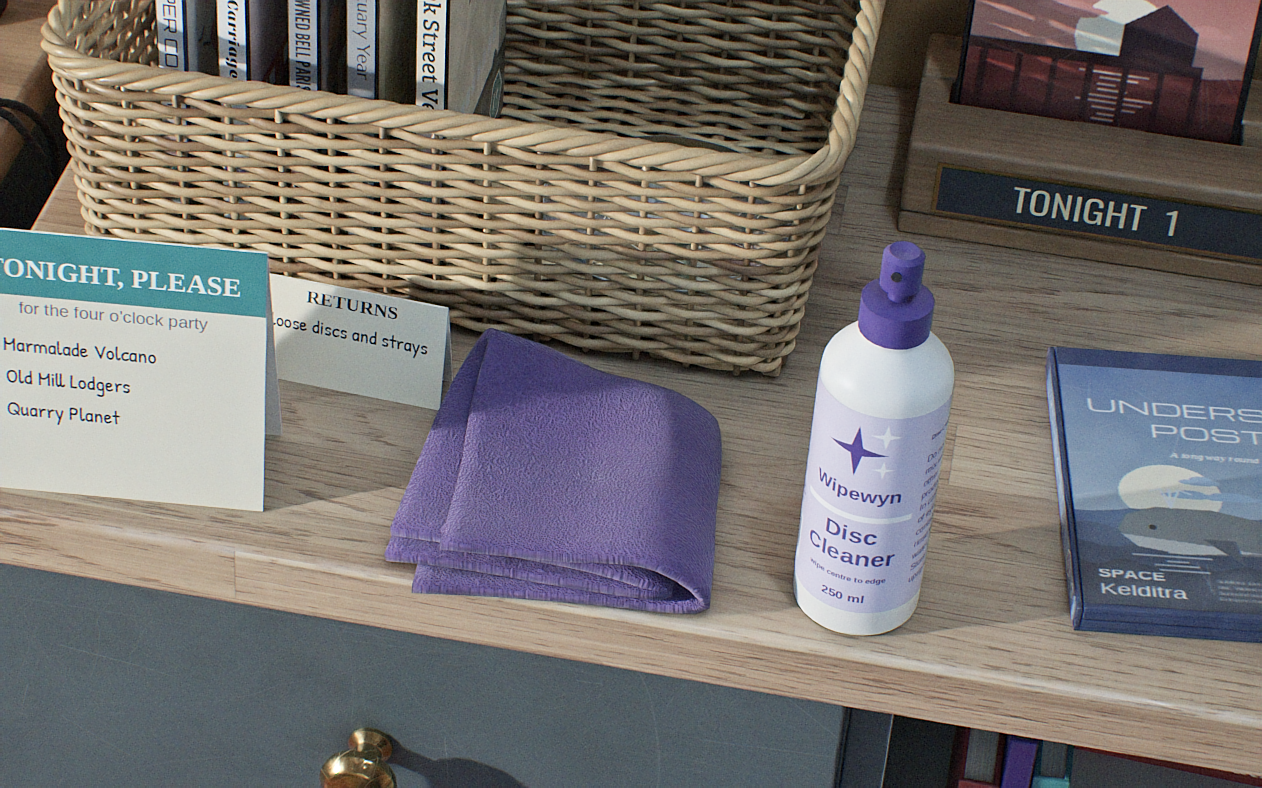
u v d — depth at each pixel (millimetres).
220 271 1230
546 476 1272
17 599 1325
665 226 1307
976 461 1331
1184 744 1232
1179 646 1248
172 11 1341
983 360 1386
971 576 1274
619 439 1292
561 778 1333
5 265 1235
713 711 1290
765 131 1504
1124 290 1433
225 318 1240
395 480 1301
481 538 1238
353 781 1312
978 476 1324
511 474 1270
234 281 1232
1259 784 1571
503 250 1336
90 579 1309
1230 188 1412
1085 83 1438
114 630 1326
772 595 1258
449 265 1410
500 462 1276
